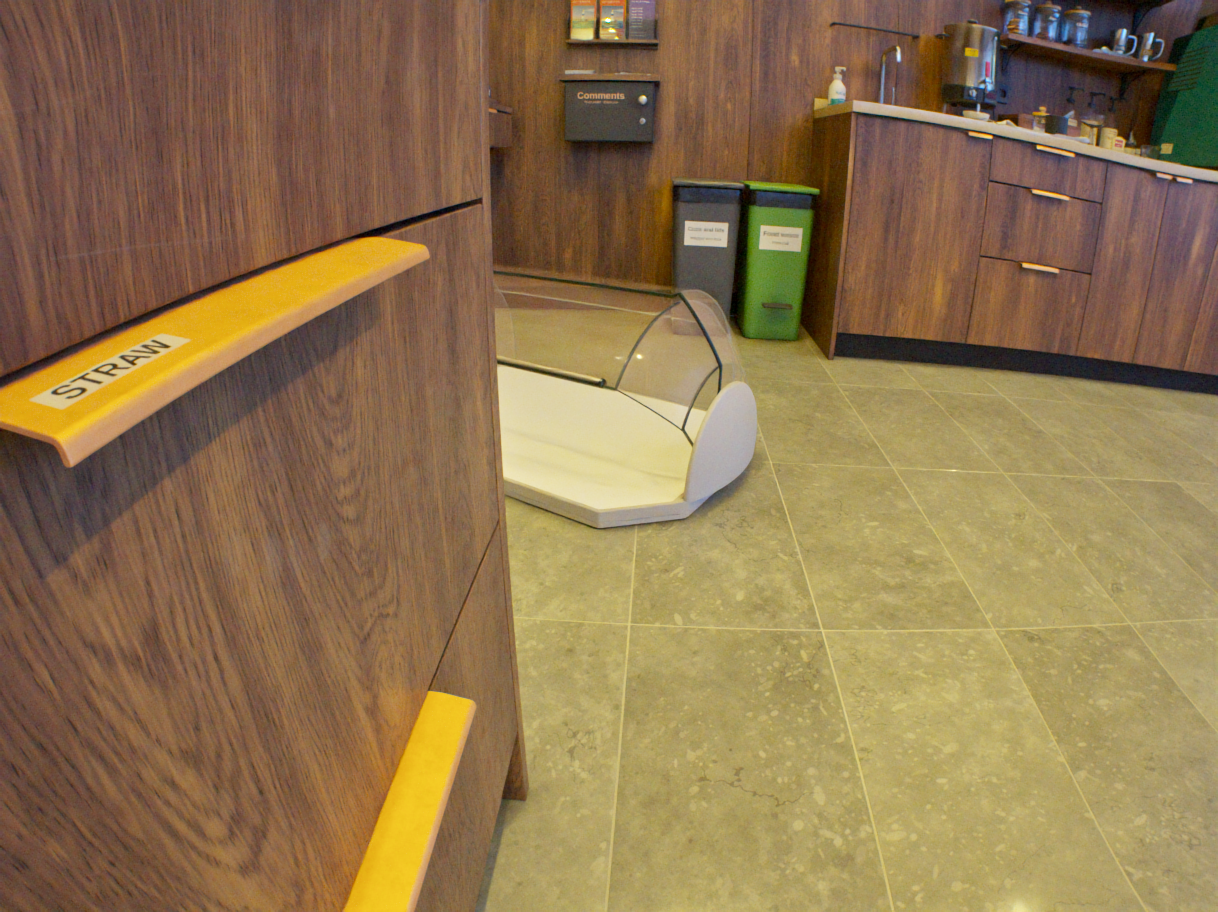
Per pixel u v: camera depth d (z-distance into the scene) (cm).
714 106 250.2
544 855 66.3
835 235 221.9
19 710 10.3
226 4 14.8
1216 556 116.2
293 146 20.0
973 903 57.7
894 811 70.3
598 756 79.4
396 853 28.2
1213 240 196.3
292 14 18.2
